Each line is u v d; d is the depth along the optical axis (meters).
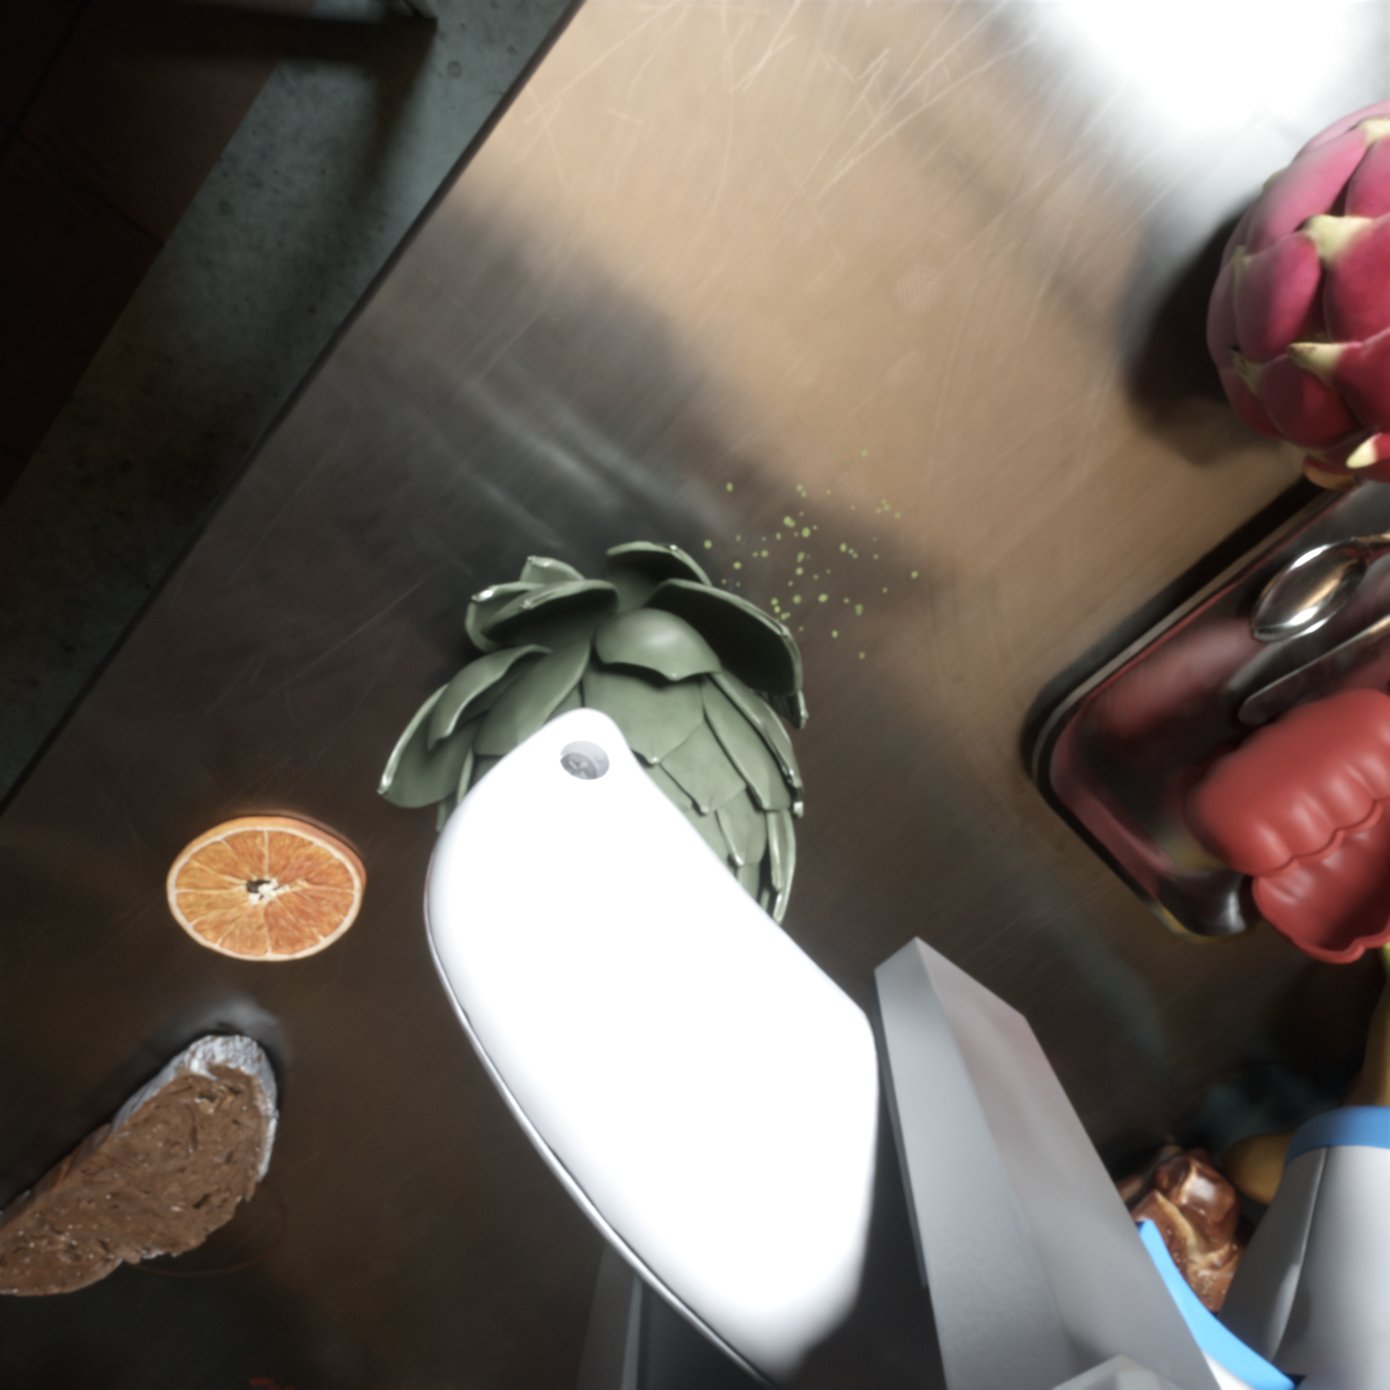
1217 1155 0.519
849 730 0.344
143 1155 0.378
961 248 0.264
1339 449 0.238
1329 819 0.329
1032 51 0.242
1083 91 0.248
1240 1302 0.120
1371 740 0.328
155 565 1.160
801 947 0.398
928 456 0.294
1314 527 0.329
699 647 0.226
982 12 0.235
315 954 0.358
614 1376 0.090
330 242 1.013
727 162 0.244
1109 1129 0.510
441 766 0.277
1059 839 0.390
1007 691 0.346
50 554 1.134
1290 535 0.309
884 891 0.389
